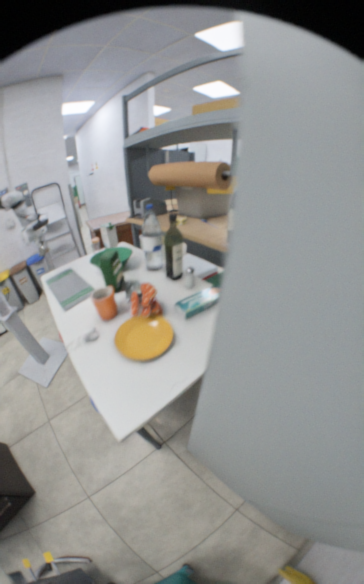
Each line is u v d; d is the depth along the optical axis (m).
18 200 0.510
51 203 1.584
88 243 3.318
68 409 1.049
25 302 1.930
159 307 0.634
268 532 0.516
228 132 0.474
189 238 0.806
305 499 0.181
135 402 0.413
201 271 1.382
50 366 1.268
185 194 0.973
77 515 0.567
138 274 0.832
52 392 1.124
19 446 0.785
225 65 0.603
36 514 0.487
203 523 0.605
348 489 0.097
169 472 0.823
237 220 0.088
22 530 0.355
